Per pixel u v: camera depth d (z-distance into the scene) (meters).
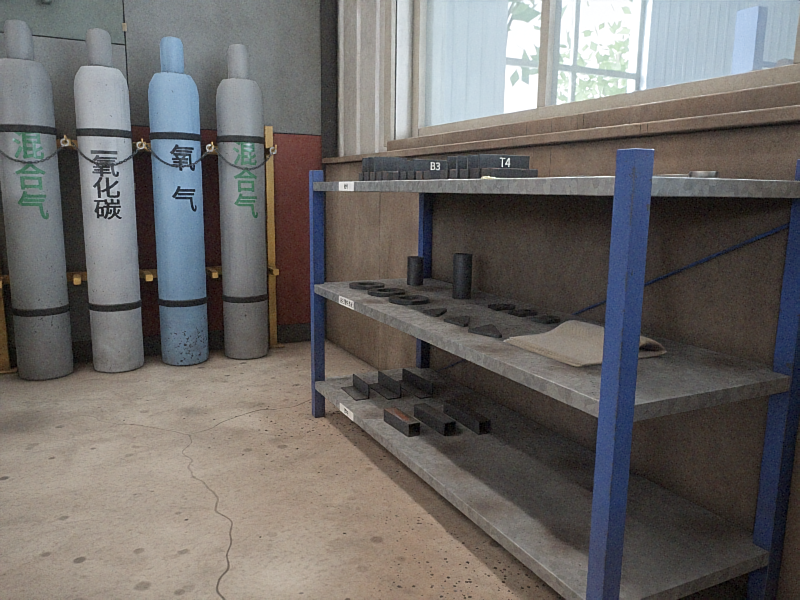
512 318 1.733
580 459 1.707
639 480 1.587
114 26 2.946
